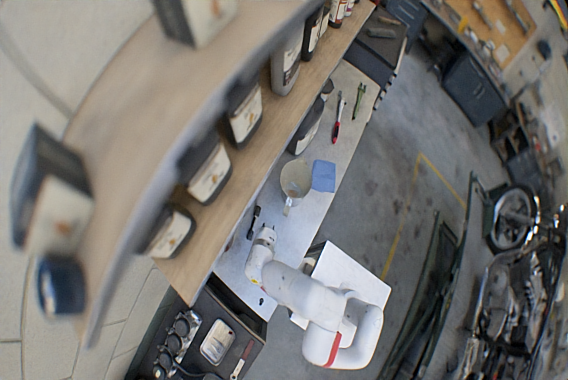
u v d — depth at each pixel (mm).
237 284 771
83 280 110
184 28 155
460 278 1012
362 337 465
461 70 1768
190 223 388
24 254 112
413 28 1993
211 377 733
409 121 2059
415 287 1582
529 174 1380
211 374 737
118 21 166
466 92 1900
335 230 1729
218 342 768
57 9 69
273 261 496
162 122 152
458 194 1835
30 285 124
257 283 544
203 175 340
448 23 1487
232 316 824
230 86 168
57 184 85
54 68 105
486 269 858
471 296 966
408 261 1650
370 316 479
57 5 66
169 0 129
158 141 148
